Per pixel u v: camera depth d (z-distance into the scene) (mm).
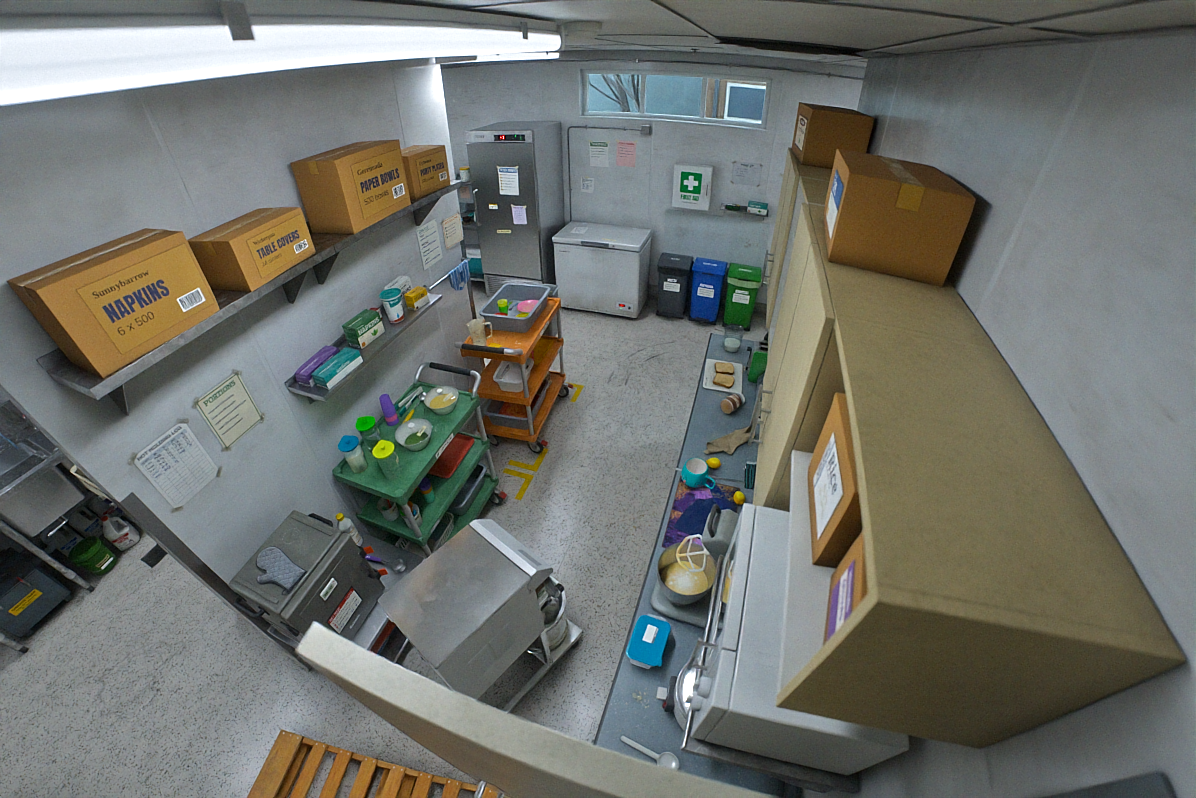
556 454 3511
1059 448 512
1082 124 532
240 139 1384
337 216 1663
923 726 512
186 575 2547
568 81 4188
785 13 775
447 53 835
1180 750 287
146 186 1138
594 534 2963
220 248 1229
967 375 640
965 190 815
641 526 3012
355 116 1848
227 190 1390
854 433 554
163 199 1195
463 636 1430
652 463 3444
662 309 5069
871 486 475
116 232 1091
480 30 767
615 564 2791
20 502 2009
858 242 913
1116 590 356
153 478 1319
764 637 814
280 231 1381
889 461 503
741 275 4549
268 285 1379
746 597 882
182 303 1106
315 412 2034
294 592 1564
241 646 2235
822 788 913
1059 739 407
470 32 740
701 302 4866
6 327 891
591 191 4876
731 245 4780
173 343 1107
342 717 2008
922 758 642
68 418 1056
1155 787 290
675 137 4257
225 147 1341
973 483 472
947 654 393
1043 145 621
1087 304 504
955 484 472
